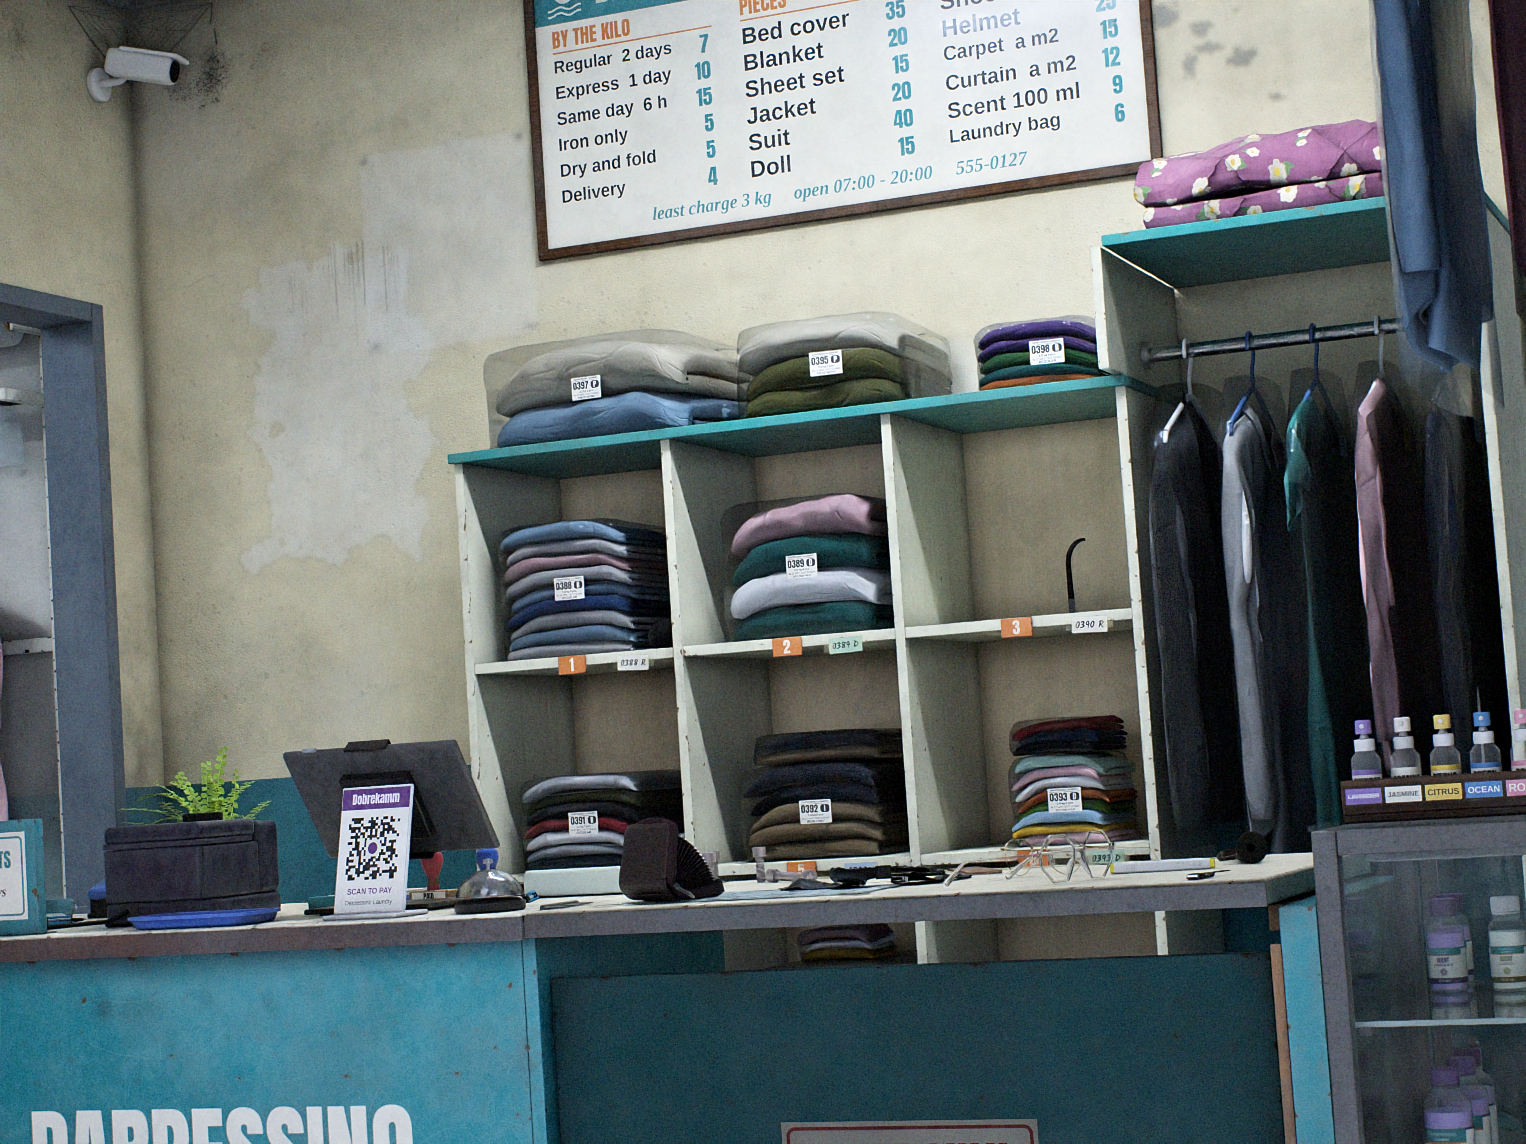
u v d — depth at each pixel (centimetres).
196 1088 334.4
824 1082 305.8
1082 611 492.9
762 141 521.3
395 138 553.0
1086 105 497.2
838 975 305.7
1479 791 280.9
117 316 566.3
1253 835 320.0
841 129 515.2
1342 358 478.2
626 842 324.7
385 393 551.1
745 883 359.4
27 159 542.9
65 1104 341.6
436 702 543.5
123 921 348.5
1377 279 476.6
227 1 569.9
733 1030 310.2
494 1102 318.8
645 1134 313.8
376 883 327.8
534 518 522.5
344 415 554.5
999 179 502.9
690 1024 312.3
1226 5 489.0
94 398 556.3
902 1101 302.2
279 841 555.7
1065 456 495.5
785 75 520.1
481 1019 320.0
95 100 565.9
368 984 325.9
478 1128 319.5
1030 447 498.1
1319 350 479.8
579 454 496.2
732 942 488.2
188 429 568.7
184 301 570.5
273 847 360.9
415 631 546.0
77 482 556.9
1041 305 499.6
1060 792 460.7
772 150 520.4
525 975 318.1
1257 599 433.5
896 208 509.9
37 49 549.2
